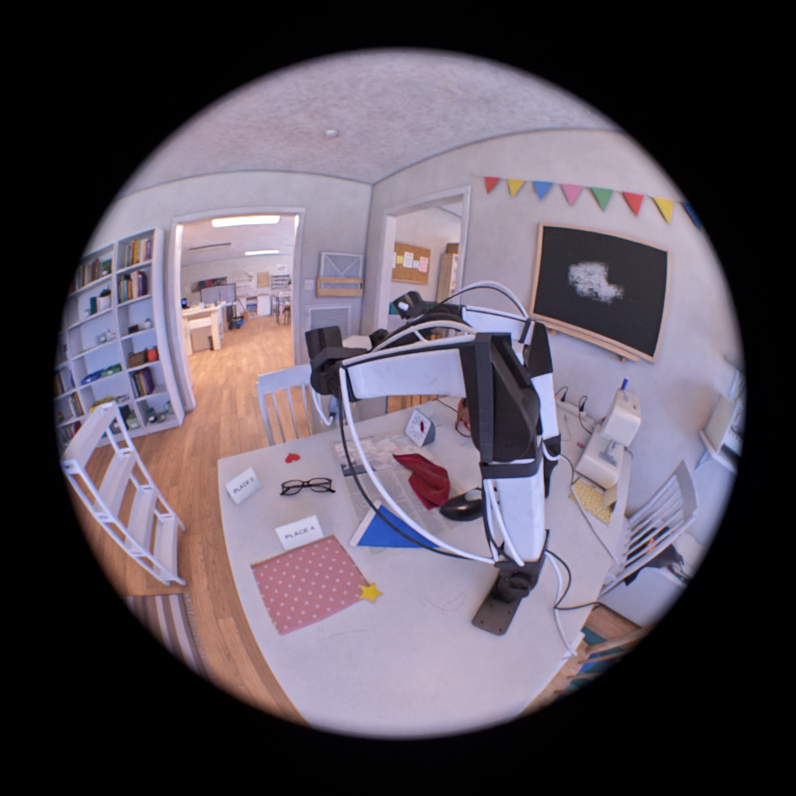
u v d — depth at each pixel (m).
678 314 0.478
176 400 1.641
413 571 0.367
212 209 1.250
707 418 0.386
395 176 1.758
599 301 0.835
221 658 0.280
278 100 0.416
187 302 6.017
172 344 1.567
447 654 0.206
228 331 5.599
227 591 0.624
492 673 0.156
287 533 0.372
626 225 0.553
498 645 0.208
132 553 0.322
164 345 1.411
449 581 0.346
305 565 0.347
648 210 0.395
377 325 2.570
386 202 1.979
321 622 0.247
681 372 0.522
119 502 0.342
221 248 4.161
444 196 1.412
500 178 1.015
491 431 0.209
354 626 0.251
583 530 0.416
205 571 0.663
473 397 0.216
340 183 1.874
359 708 0.100
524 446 0.196
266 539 0.377
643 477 0.732
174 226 1.062
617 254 0.662
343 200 2.009
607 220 0.631
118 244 0.579
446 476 0.605
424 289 3.231
